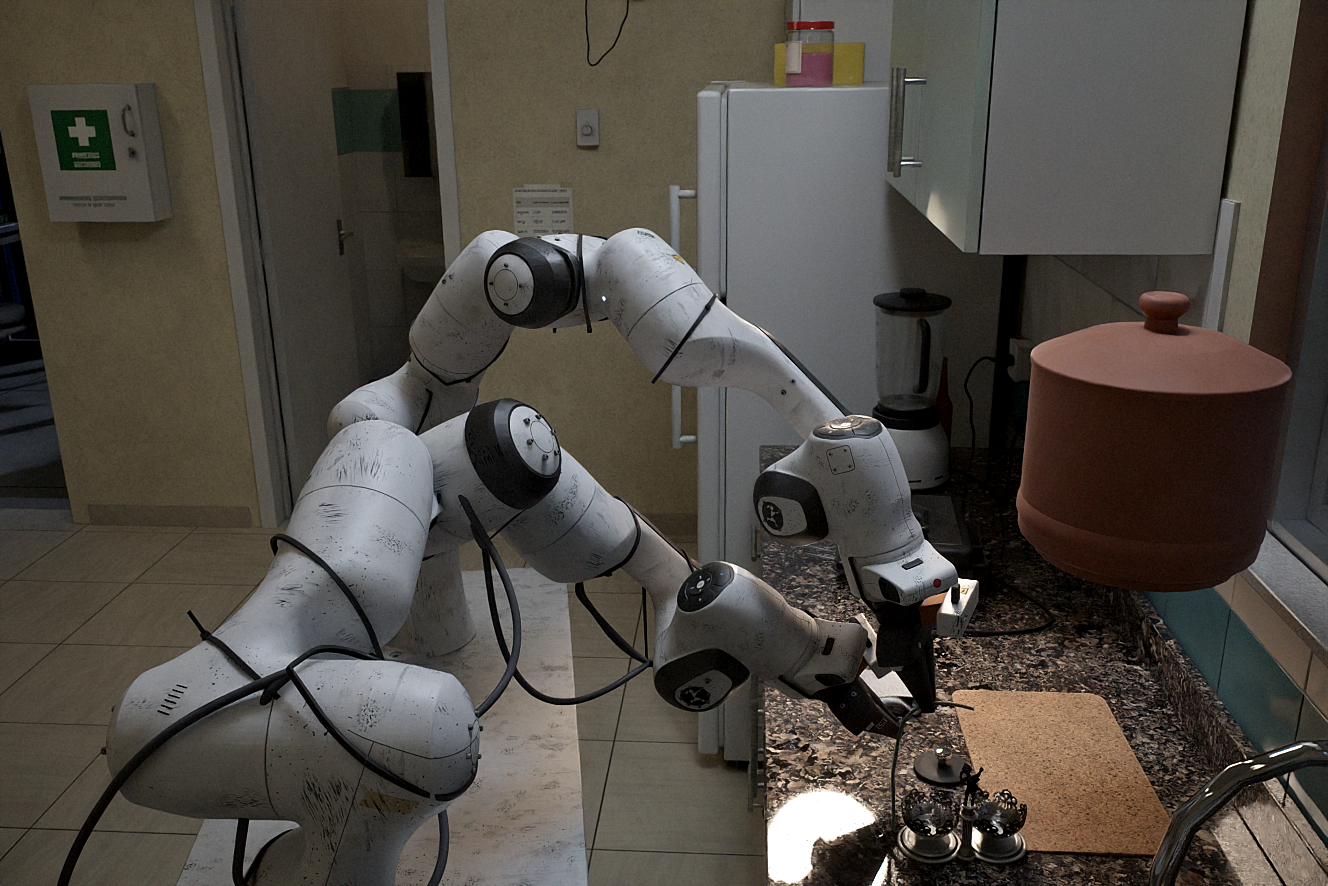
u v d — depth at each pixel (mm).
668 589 1369
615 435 4342
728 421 2662
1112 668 1650
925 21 1864
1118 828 1305
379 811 778
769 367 1321
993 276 2515
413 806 781
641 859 2651
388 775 765
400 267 6081
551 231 4115
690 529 4429
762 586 1267
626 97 3954
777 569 1980
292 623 847
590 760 3027
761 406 2645
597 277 1314
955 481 2376
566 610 1751
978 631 1744
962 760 1427
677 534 4440
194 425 4452
